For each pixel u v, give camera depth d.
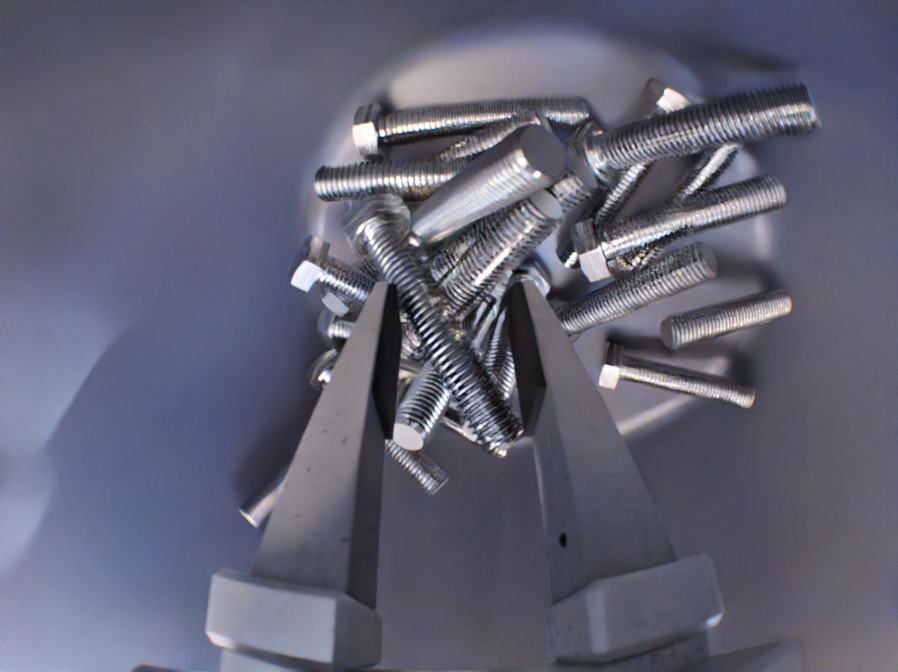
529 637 0.145
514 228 0.081
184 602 0.097
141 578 0.085
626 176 0.106
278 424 0.156
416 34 0.089
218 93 0.064
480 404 0.086
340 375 0.071
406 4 0.069
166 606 0.089
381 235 0.100
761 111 0.051
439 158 0.100
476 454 0.210
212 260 0.111
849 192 0.056
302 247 0.131
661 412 0.181
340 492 0.054
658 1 0.055
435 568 0.170
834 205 0.066
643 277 0.108
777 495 0.107
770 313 0.111
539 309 0.084
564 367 0.072
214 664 0.092
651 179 0.116
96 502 0.075
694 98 0.093
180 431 0.113
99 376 0.077
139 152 0.057
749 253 0.122
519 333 0.087
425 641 0.145
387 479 0.187
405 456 0.147
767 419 0.124
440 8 0.076
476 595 0.163
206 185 0.089
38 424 0.054
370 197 0.099
